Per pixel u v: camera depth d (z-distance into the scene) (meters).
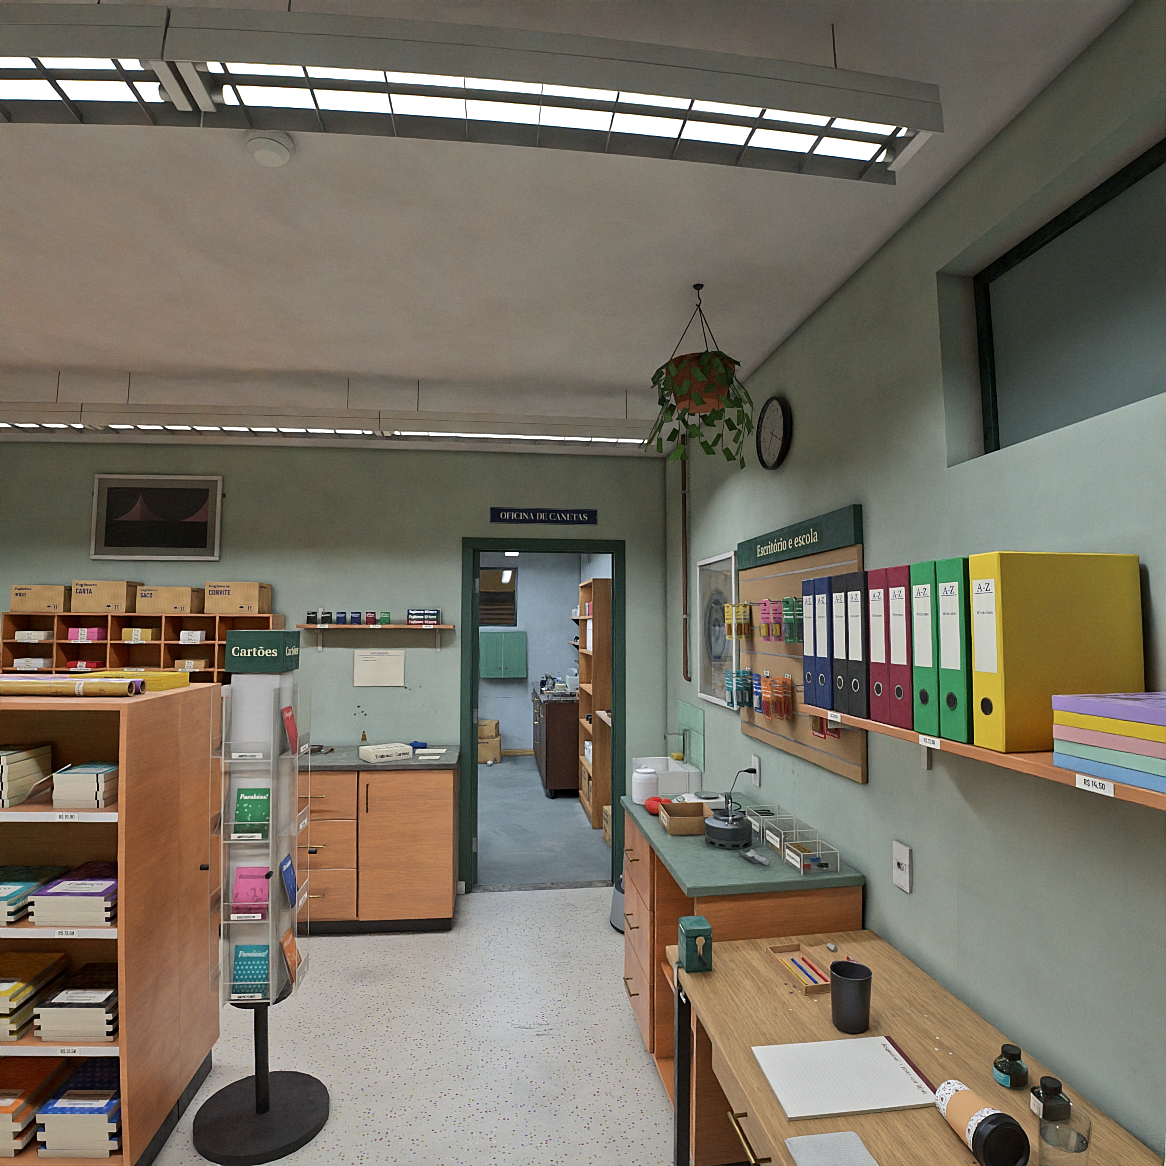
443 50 0.998
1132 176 1.219
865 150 1.192
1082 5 1.099
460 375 2.969
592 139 1.176
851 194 1.679
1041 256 1.477
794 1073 1.252
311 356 2.738
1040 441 1.340
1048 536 1.320
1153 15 1.047
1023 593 1.066
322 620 3.985
